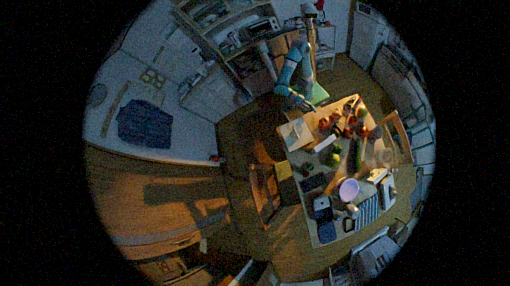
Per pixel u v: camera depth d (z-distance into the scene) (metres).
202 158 1.286
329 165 0.447
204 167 1.285
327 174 0.473
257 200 0.529
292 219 1.033
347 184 0.354
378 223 0.401
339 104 0.512
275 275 0.692
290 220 1.038
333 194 0.429
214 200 1.170
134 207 0.258
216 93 1.226
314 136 0.549
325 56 0.938
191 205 0.834
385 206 0.189
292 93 0.487
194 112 1.419
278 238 1.010
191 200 0.868
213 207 1.093
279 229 1.050
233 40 0.737
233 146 1.617
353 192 0.326
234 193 1.429
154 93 0.686
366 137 0.400
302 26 0.572
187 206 0.783
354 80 1.012
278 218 1.103
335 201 0.412
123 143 0.328
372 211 0.258
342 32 0.641
